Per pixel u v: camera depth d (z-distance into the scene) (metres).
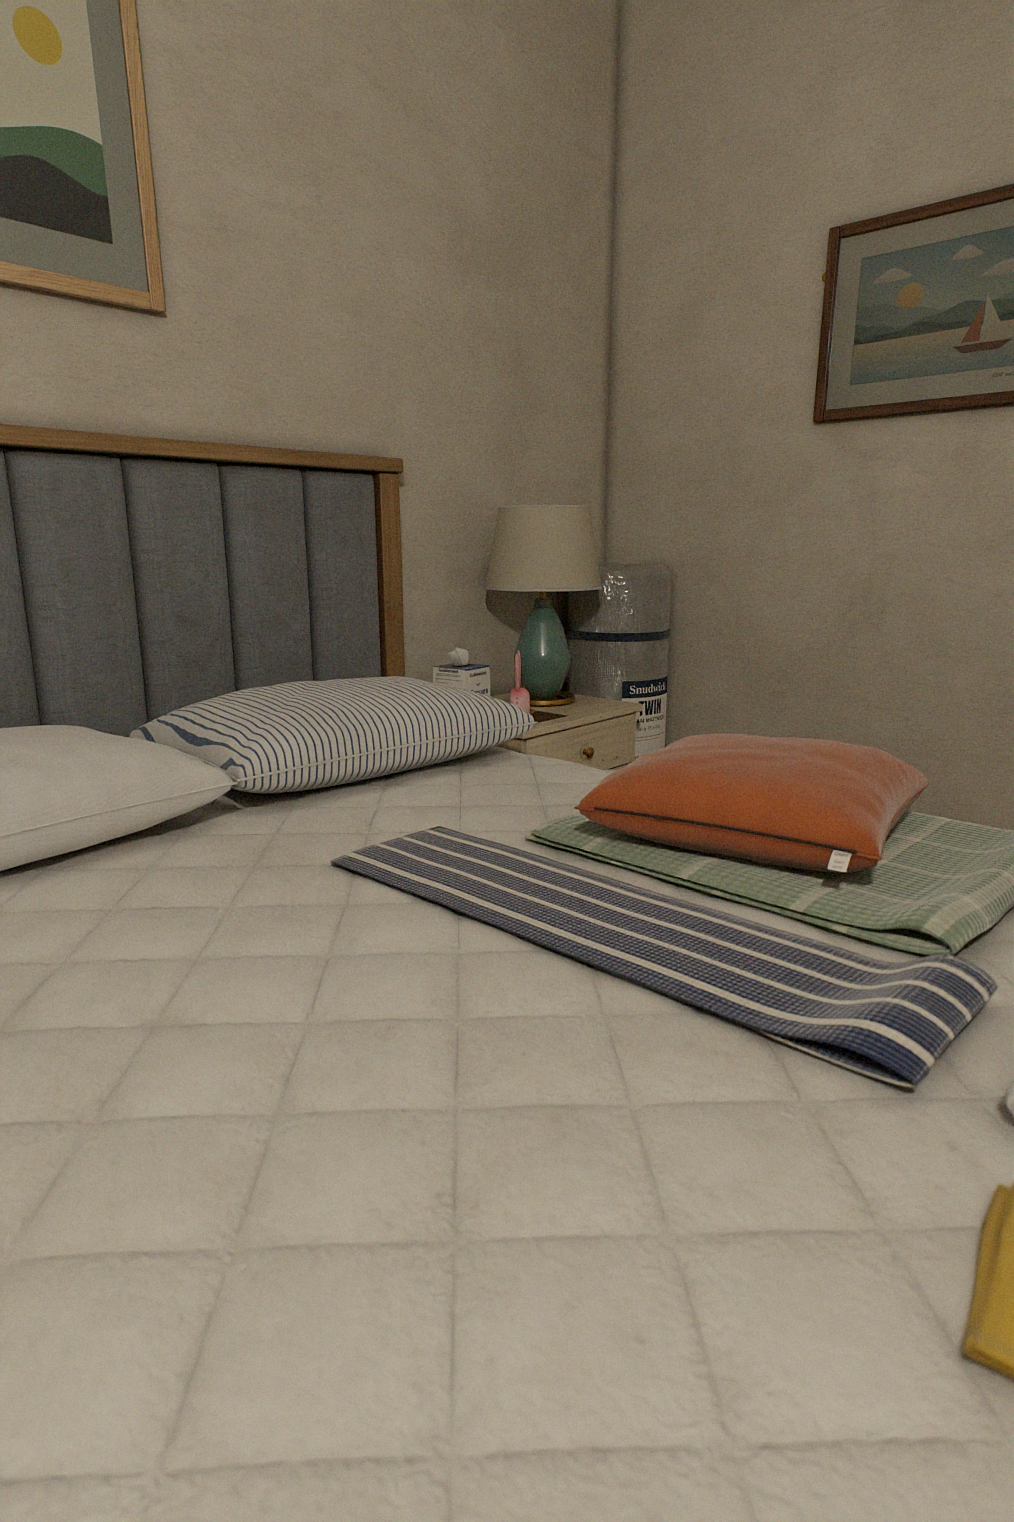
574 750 2.435
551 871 1.289
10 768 1.301
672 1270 0.611
